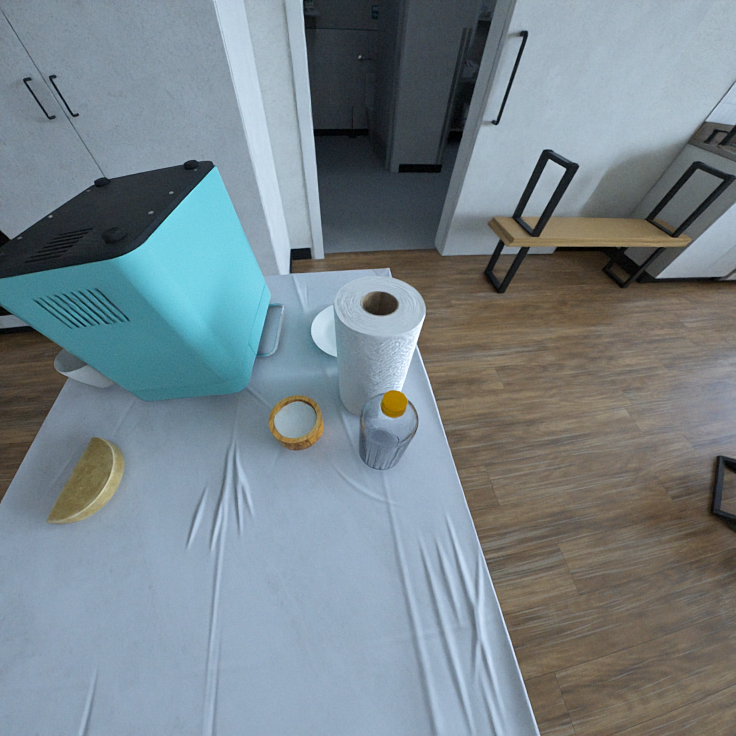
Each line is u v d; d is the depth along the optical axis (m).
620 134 1.518
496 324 1.716
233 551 0.356
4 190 0.916
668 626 0.843
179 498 0.392
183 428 0.458
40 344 1.520
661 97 1.411
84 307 0.282
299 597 0.329
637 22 1.110
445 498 0.405
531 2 1.044
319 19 3.206
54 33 0.643
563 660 0.799
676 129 1.560
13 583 0.316
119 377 0.399
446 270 2.050
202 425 0.462
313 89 3.796
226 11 0.755
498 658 0.296
